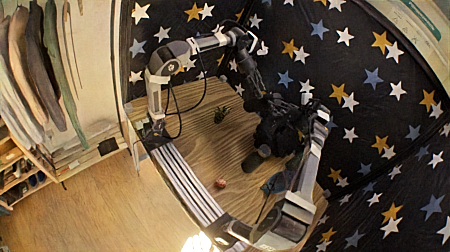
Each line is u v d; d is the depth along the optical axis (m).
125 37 0.570
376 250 0.311
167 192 1.520
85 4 0.667
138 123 0.813
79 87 1.083
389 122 0.580
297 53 0.825
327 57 0.717
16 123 0.436
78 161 1.164
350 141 0.771
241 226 0.468
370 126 0.665
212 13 0.791
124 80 0.725
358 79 0.642
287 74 0.918
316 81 0.810
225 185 0.775
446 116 0.299
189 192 0.703
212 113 1.054
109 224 1.142
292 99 0.955
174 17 0.678
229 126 1.038
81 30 0.782
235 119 1.089
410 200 0.328
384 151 0.632
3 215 0.529
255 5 0.860
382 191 0.536
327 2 0.589
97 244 0.989
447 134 0.277
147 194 1.439
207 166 0.839
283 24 0.806
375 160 0.682
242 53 0.643
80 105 1.204
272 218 0.311
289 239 0.293
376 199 0.536
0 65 0.227
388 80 0.528
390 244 0.276
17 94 0.390
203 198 0.725
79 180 1.232
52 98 0.556
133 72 0.772
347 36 0.600
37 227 0.756
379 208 0.471
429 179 0.287
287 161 1.000
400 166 0.525
